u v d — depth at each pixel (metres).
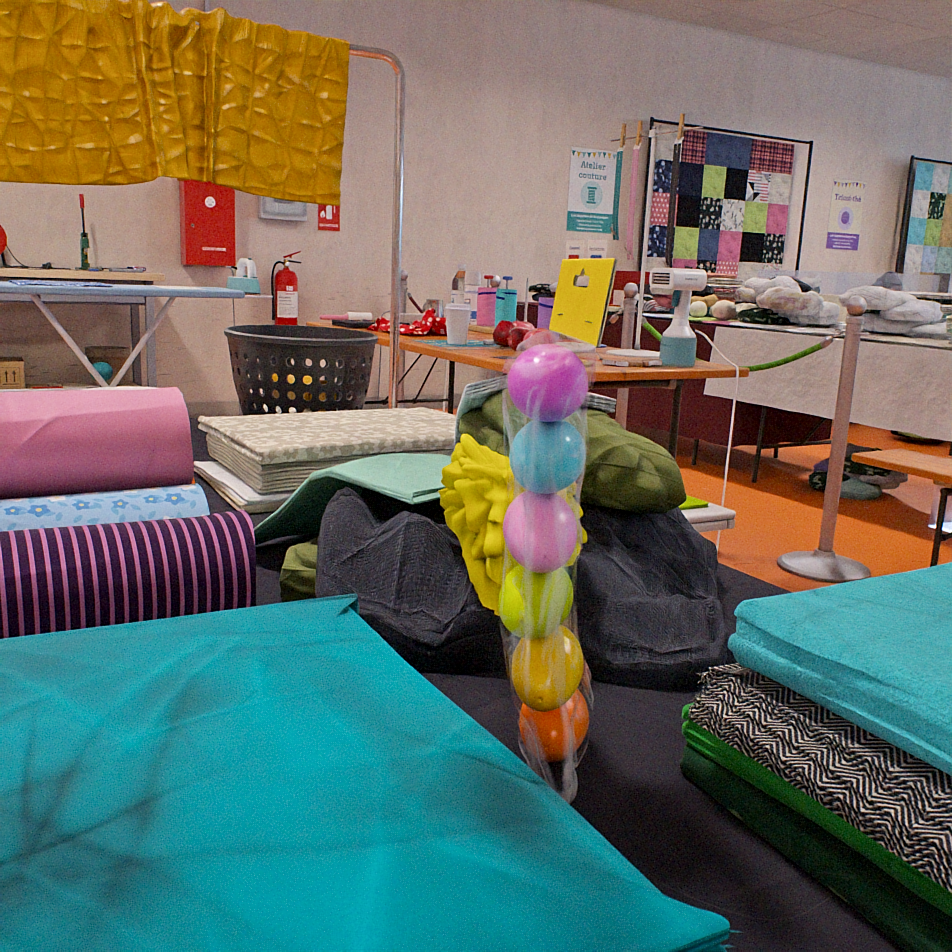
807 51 7.845
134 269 5.152
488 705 0.550
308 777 0.312
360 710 0.360
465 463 0.603
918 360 3.891
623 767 0.488
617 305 5.976
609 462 0.669
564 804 0.308
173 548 0.598
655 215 7.237
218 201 5.668
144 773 0.308
